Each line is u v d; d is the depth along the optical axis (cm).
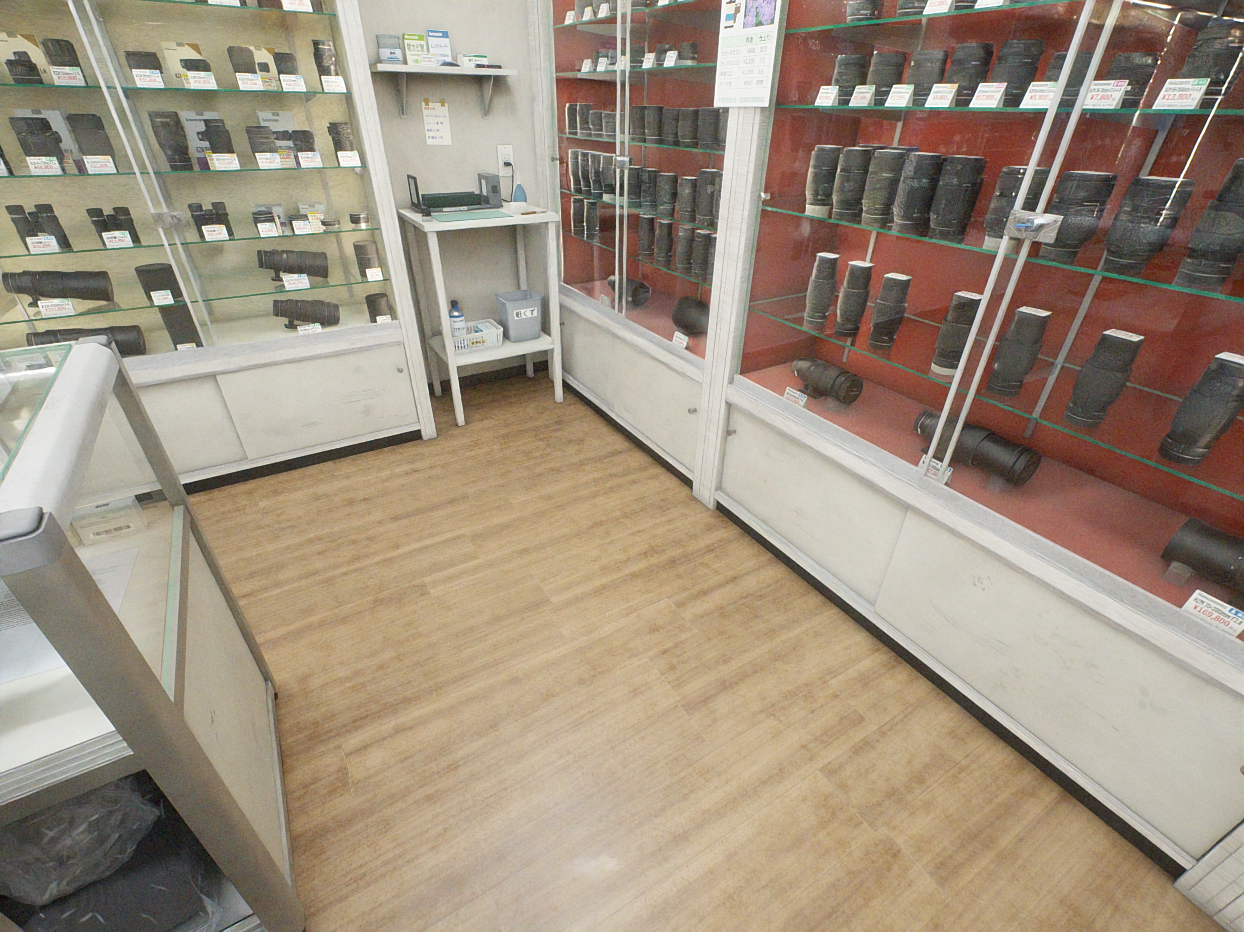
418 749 132.6
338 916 105.4
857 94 129.6
